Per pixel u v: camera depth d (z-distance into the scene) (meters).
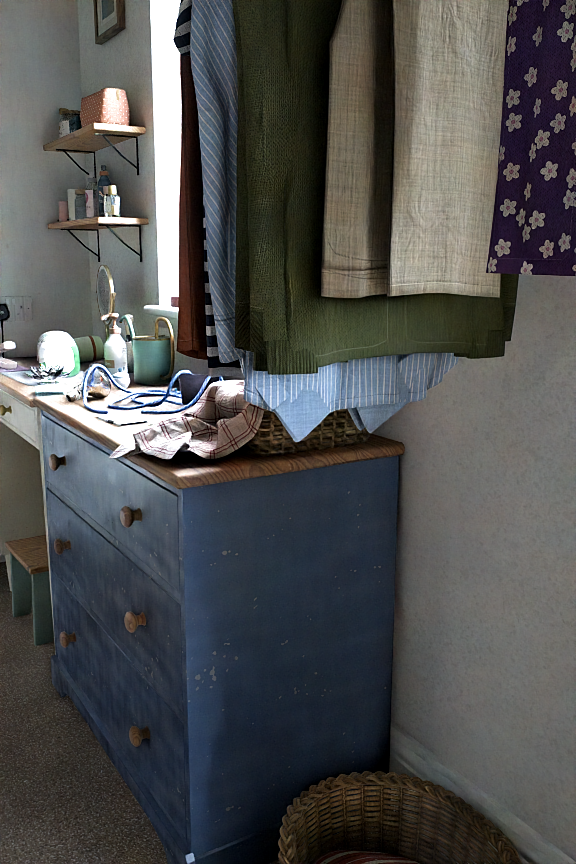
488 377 1.299
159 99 2.315
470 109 0.906
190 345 1.064
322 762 1.511
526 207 0.782
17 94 2.717
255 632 1.377
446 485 1.413
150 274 2.463
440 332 1.021
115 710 1.684
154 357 2.198
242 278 0.919
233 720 1.386
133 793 1.598
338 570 1.448
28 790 1.679
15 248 2.802
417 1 0.849
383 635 1.534
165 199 2.378
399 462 1.519
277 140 0.861
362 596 1.489
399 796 1.467
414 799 1.455
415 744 1.556
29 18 2.694
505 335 1.091
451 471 1.398
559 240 0.754
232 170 0.919
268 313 0.903
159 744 1.470
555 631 1.235
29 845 1.521
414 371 1.119
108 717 1.734
